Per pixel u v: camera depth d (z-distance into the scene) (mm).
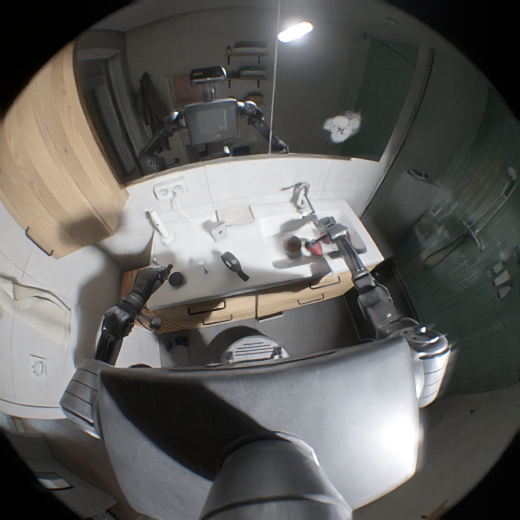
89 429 77
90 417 84
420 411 941
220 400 93
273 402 93
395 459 60
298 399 94
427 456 375
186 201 726
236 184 718
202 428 82
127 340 882
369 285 460
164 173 567
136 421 78
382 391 93
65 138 167
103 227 419
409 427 74
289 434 82
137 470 55
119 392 86
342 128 404
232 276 656
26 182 129
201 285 635
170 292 616
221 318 933
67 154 199
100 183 378
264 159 632
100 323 676
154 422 80
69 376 359
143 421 79
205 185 681
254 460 53
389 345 111
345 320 1429
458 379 794
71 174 238
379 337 240
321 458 72
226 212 815
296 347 1320
